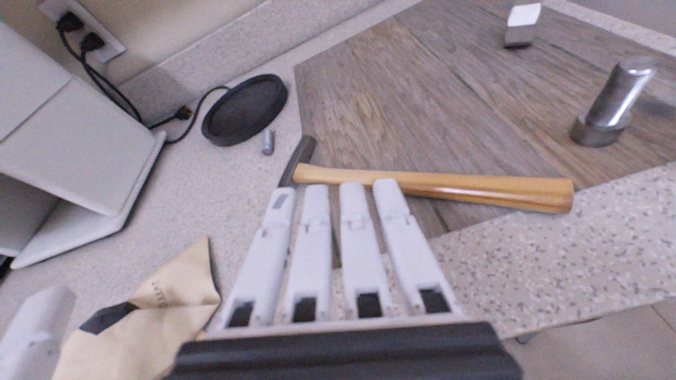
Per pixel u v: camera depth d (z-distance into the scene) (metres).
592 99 0.221
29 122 0.319
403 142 0.277
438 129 0.268
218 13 0.509
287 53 0.562
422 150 0.261
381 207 0.120
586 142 0.197
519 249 0.179
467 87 0.287
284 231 0.110
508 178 0.190
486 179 0.196
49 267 0.421
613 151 0.191
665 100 0.197
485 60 0.302
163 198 0.408
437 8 0.417
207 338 0.062
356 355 0.052
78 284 0.361
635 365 0.691
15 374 0.069
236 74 0.589
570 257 0.165
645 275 0.147
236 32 0.523
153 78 0.565
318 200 0.127
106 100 0.453
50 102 0.348
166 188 0.423
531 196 0.178
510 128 0.236
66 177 0.337
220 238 0.303
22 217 0.455
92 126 0.390
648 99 0.203
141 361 0.197
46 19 0.471
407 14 0.446
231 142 0.410
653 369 0.676
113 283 0.332
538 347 0.782
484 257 0.185
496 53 0.301
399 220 0.110
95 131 0.391
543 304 0.157
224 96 0.506
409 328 0.055
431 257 0.087
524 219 0.189
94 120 0.395
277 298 0.088
